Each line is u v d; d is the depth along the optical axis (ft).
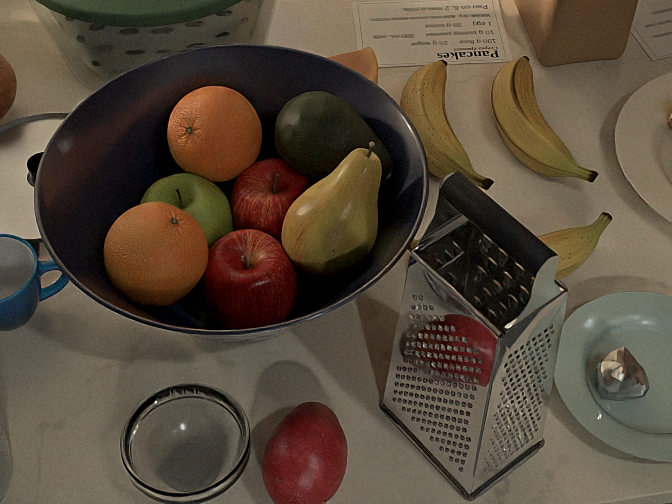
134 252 2.515
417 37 3.550
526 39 3.550
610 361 2.638
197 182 2.809
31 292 2.712
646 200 3.018
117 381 2.734
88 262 2.605
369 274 2.518
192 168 2.810
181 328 2.356
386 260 2.509
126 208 2.880
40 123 3.271
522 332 2.128
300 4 3.662
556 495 2.539
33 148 3.206
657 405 2.664
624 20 3.354
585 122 3.310
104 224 2.789
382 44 3.528
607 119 3.318
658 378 2.713
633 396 2.637
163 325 2.361
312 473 2.400
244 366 2.761
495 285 2.406
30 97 3.379
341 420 2.664
